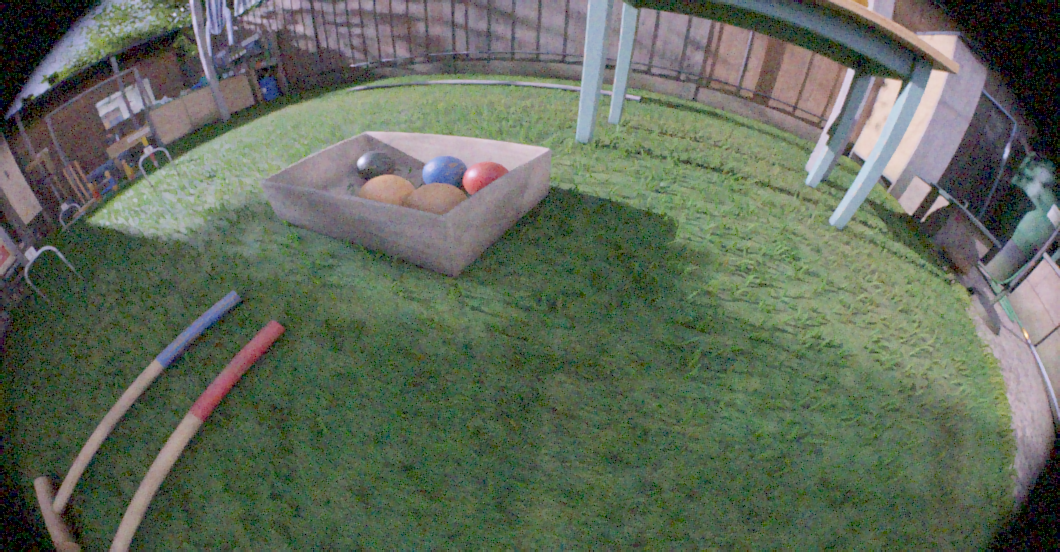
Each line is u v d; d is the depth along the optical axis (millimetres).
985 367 239
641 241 449
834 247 489
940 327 337
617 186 566
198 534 144
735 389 288
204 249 447
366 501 211
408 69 2178
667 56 1405
